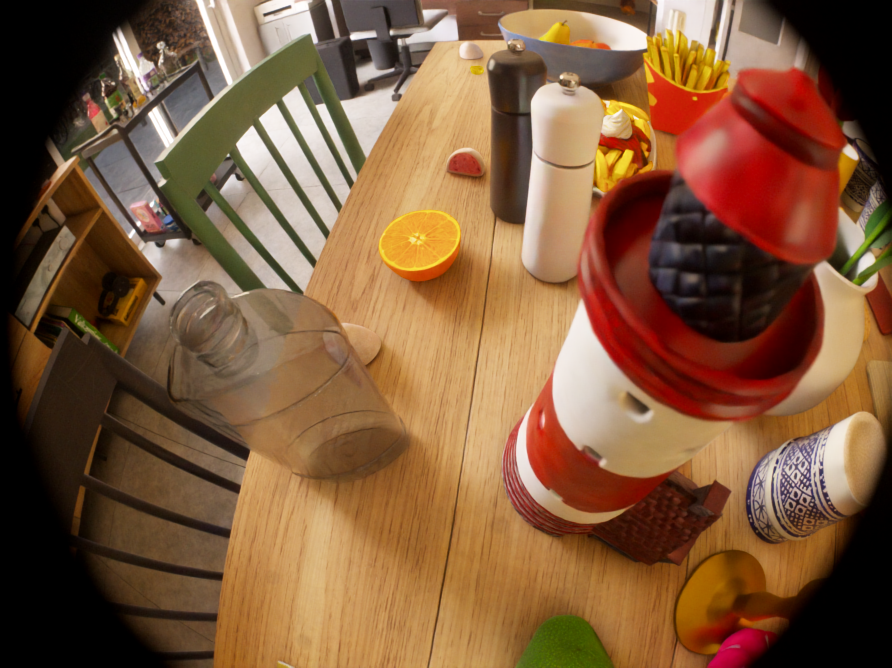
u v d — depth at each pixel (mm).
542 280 343
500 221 388
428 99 546
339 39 1868
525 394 293
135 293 1232
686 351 78
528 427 200
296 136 577
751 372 73
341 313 347
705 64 352
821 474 147
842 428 144
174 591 795
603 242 85
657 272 83
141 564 257
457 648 199
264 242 1512
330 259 383
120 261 1250
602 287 82
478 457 272
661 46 362
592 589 212
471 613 213
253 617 210
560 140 226
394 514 254
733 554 200
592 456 135
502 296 340
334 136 1900
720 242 60
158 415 1131
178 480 1002
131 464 1030
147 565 264
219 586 821
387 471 271
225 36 1809
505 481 252
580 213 278
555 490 179
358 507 258
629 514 187
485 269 357
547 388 164
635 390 90
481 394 296
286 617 212
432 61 641
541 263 325
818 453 157
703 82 366
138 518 922
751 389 63
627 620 195
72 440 212
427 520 251
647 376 77
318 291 363
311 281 371
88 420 233
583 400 117
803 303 78
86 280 1181
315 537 247
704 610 178
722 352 76
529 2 2076
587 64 447
